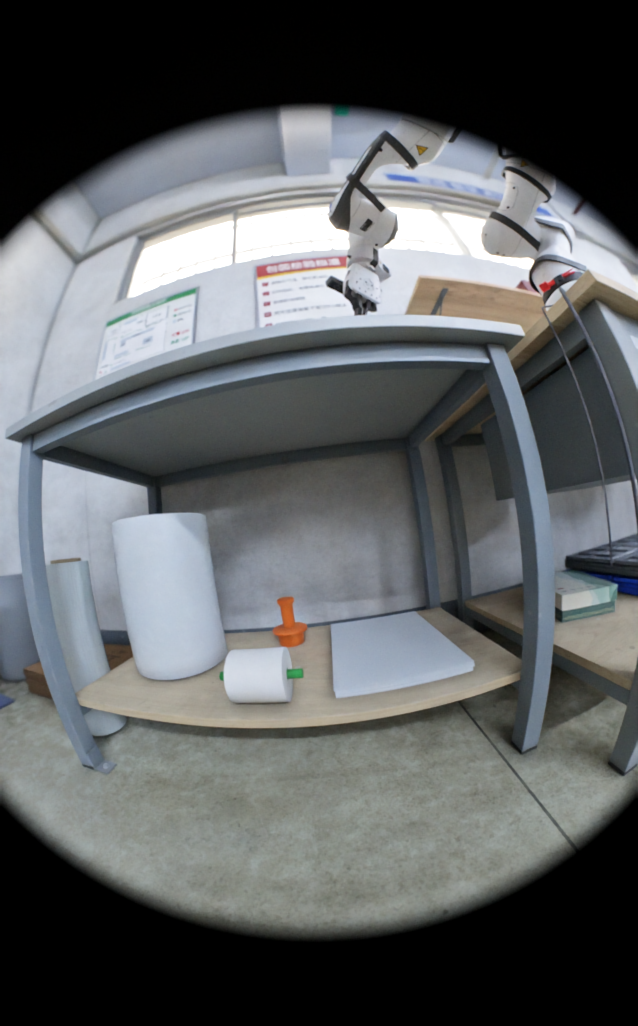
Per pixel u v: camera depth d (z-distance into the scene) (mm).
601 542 875
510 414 336
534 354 355
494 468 623
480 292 699
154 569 516
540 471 329
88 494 961
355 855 207
